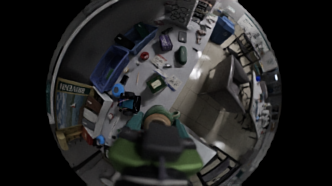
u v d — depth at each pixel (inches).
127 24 13.72
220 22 31.08
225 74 28.37
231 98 25.76
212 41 58.90
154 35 18.29
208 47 57.85
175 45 19.61
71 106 6.59
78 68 8.46
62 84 3.19
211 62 56.06
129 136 2.63
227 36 41.37
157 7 14.69
